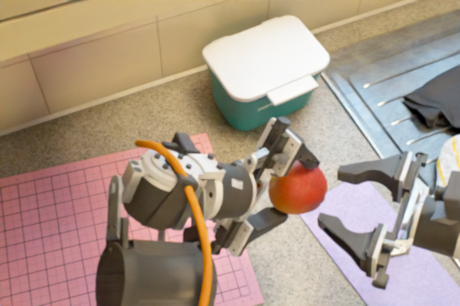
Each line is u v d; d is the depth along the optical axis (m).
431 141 0.972
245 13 0.976
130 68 0.959
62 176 0.903
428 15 1.134
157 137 0.953
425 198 0.605
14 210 0.867
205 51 0.911
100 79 0.949
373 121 0.983
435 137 0.977
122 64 0.944
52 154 0.928
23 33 0.420
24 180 0.896
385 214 0.885
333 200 0.896
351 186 0.911
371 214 0.884
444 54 1.083
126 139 0.948
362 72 1.052
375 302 0.808
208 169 0.533
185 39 0.962
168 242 0.505
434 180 0.930
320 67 0.901
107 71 0.941
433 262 0.844
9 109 0.913
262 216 0.664
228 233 0.628
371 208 0.890
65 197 0.882
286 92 0.873
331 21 1.097
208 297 0.483
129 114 0.977
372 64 1.063
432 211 0.591
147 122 0.969
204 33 0.971
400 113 1.003
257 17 0.997
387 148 0.953
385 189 0.913
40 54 0.853
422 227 0.590
